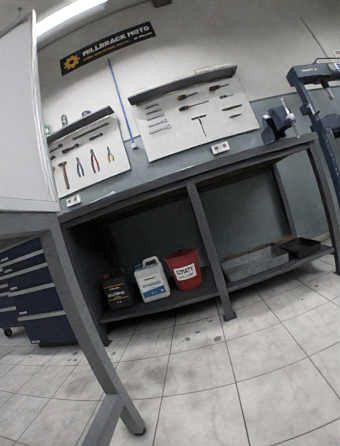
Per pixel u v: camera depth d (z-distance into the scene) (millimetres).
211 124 1800
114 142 1901
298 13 1645
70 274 518
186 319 1322
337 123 1320
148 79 1882
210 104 1794
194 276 1347
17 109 559
